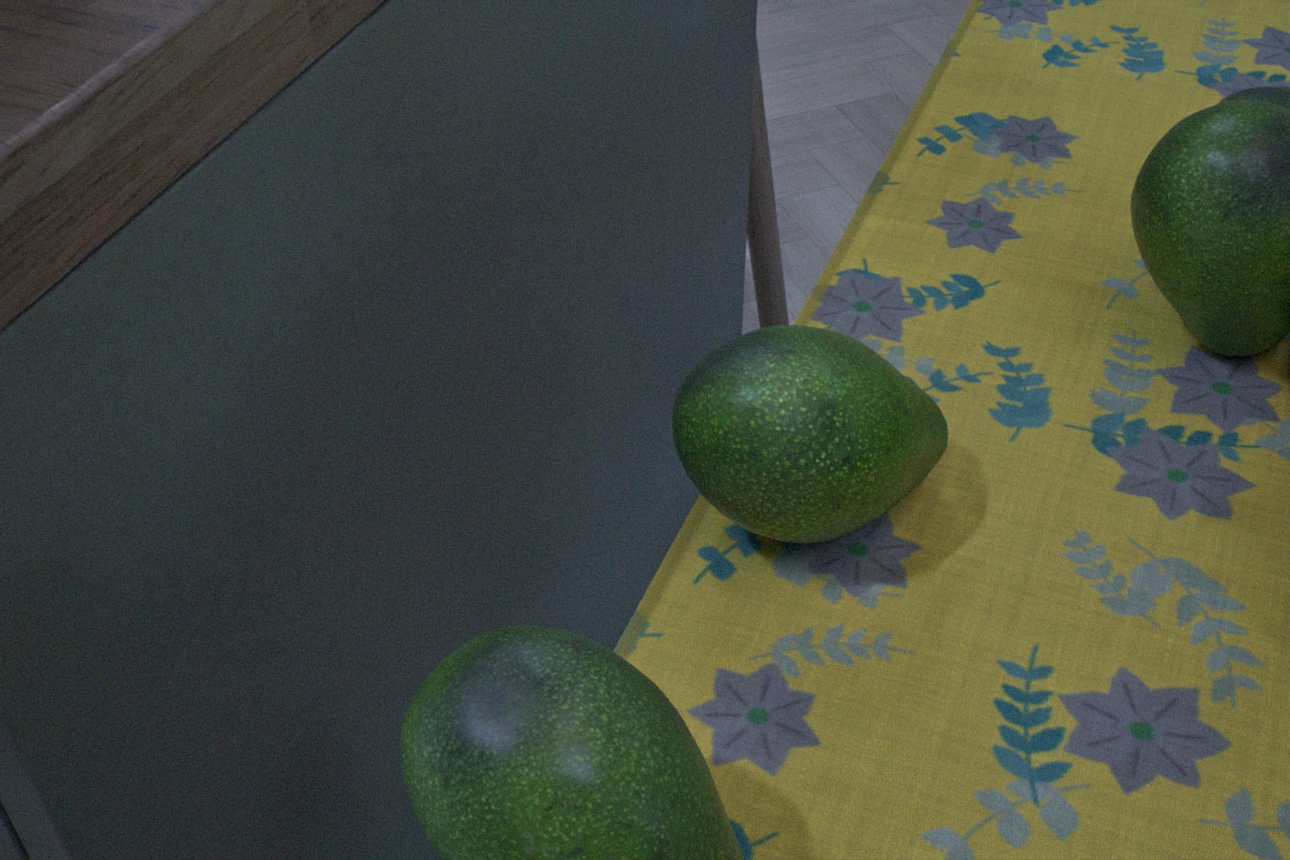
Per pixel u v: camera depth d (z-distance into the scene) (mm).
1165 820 404
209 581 472
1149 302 570
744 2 832
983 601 461
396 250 531
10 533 379
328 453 522
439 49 522
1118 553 475
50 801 424
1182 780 413
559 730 334
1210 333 526
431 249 555
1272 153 476
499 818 332
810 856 396
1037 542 479
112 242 388
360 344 524
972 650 447
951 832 401
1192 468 503
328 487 528
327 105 465
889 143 2057
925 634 451
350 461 539
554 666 342
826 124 2095
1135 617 456
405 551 602
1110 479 500
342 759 596
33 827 436
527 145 611
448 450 616
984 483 499
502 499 685
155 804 476
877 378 443
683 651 447
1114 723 427
